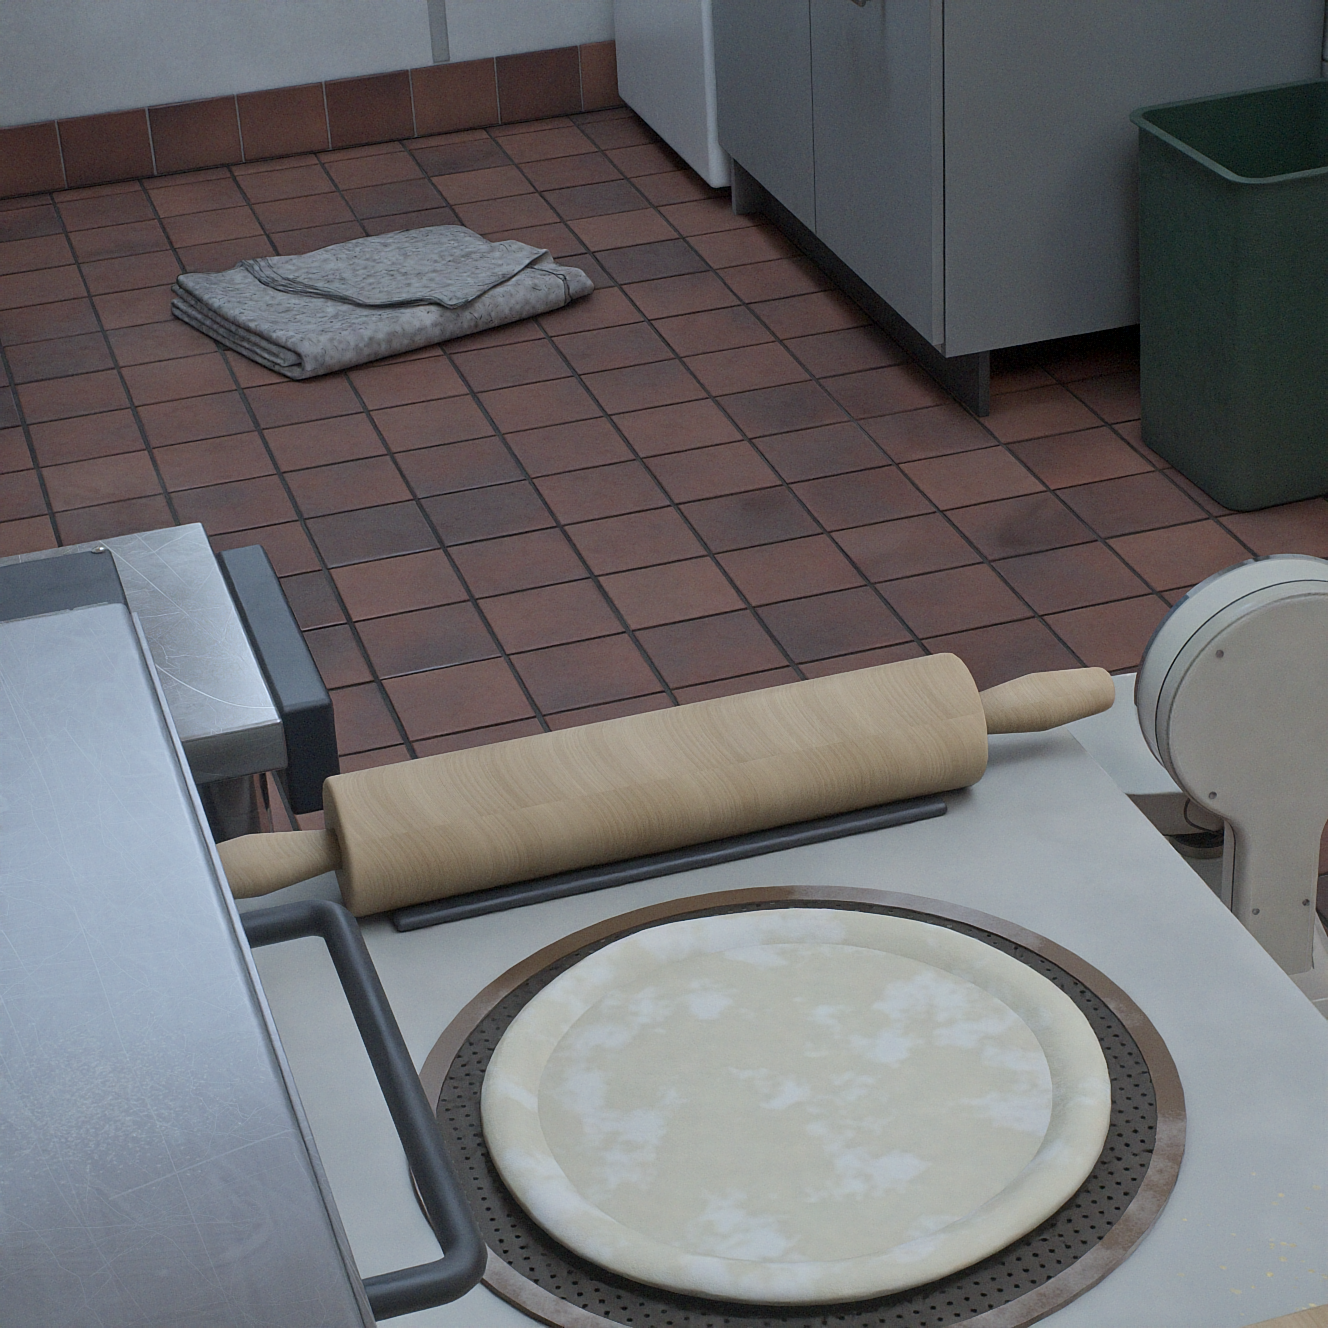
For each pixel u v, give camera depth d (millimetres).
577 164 5058
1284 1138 1190
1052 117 3852
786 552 3700
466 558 3732
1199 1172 1174
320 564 3746
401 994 1312
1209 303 3648
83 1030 1007
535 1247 1151
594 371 4250
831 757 1386
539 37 5217
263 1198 922
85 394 4270
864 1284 1105
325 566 3740
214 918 1065
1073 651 3437
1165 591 3561
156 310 4551
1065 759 1462
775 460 3945
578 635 3532
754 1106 1213
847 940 1314
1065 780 1445
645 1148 1192
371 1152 1213
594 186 4953
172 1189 928
